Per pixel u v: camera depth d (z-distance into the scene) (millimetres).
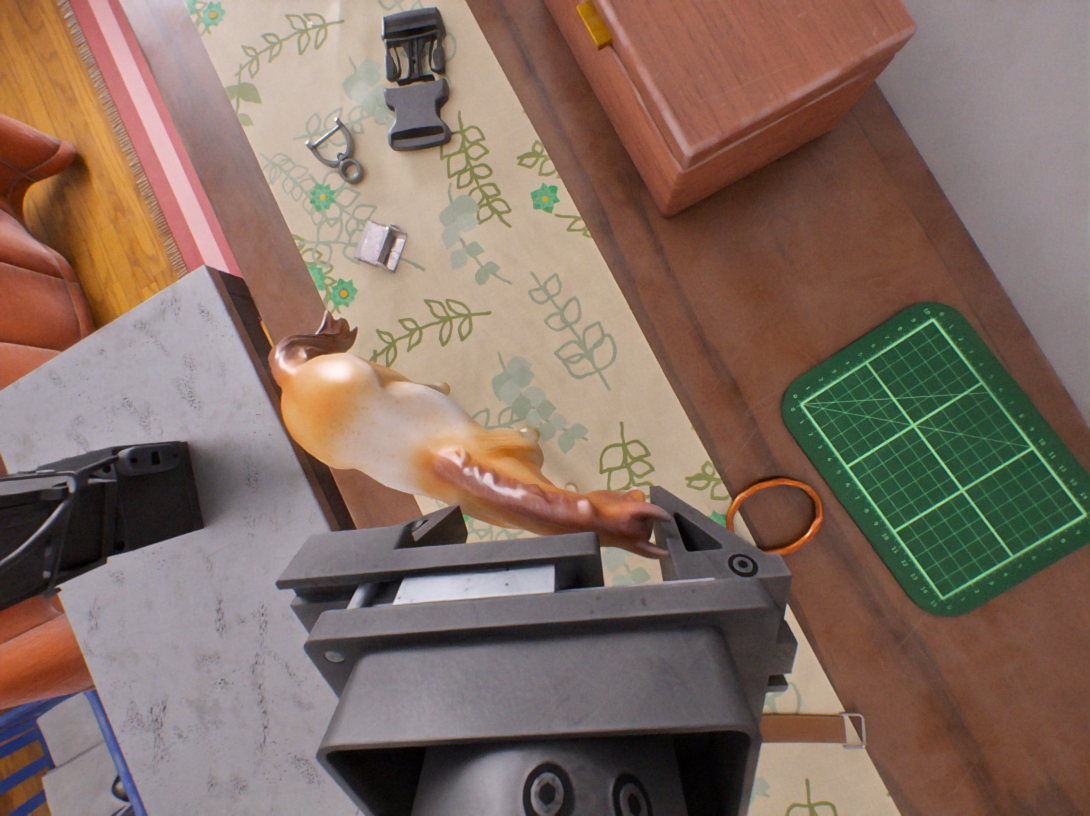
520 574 100
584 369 285
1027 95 241
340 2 314
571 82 294
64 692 805
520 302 291
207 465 422
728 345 276
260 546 413
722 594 85
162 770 416
